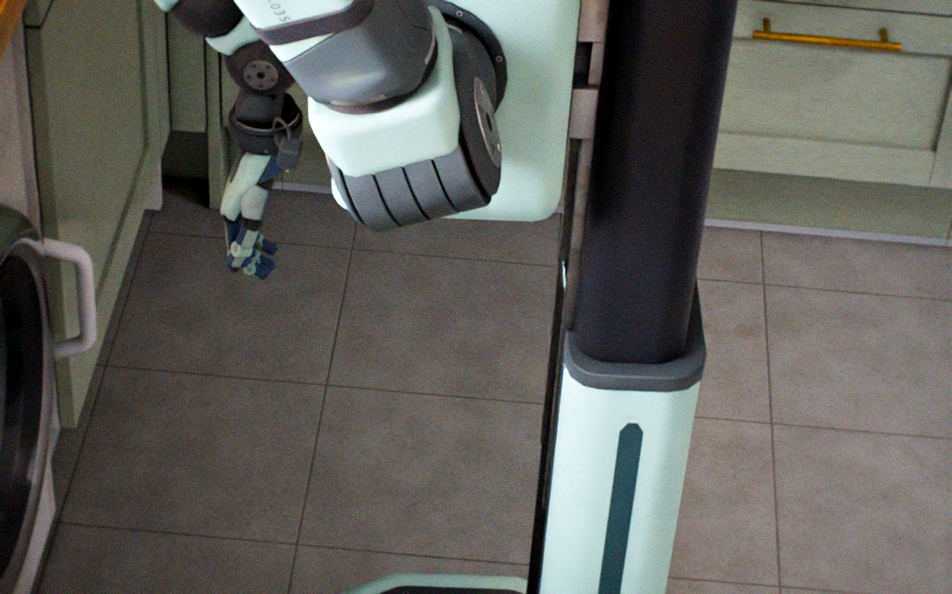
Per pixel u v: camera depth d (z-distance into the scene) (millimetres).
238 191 1897
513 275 3090
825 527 2726
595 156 1560
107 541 2638
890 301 3091
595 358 1656
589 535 1758
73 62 2417
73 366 2527
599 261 1599
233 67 1816
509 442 2817
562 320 1689
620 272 1598
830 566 2673
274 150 1867
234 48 1807
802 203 3173
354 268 3082
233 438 2793
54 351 2332
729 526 2718
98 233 2648
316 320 2988
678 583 2636
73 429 2789
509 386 2903
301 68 1267
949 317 3070
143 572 2601
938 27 2890
